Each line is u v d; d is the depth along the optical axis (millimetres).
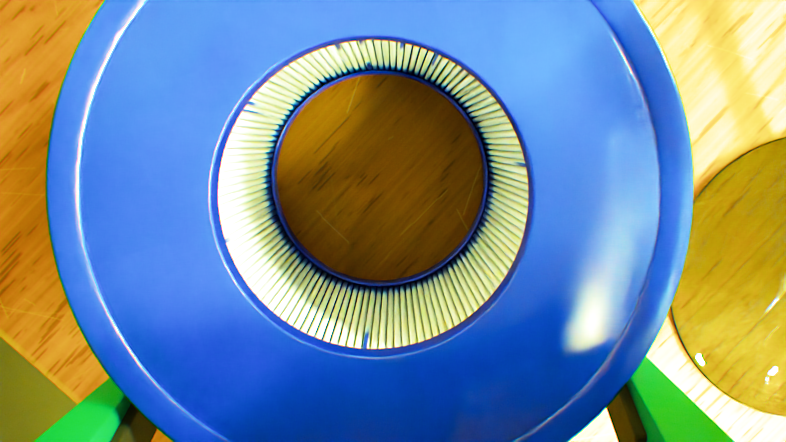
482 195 213
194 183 135
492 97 152
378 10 133
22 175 213
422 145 214
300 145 214
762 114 216
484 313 139
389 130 214
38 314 217
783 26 213
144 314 137
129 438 143
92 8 208
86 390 220
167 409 139
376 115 213
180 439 139
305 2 132
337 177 215
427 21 133
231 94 134
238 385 139
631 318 139
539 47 134
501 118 158
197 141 135
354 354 140
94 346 137
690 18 212
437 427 141
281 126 205
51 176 134
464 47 134
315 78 190
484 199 209
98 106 133
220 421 140
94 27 131
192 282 137
